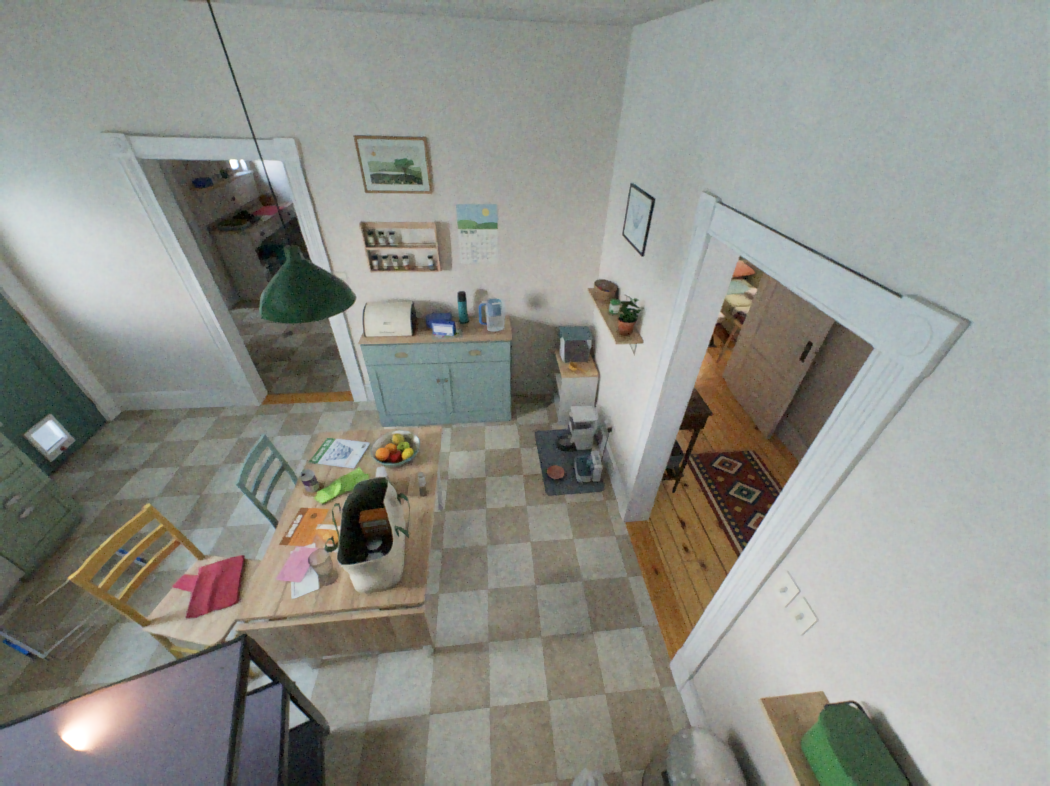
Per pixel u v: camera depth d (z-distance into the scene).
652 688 2.138
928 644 0.903
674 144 1.983
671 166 2.022
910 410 0.919
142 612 2.360
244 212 5.525
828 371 3.144
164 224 2.824
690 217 1.856
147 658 2.180
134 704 1.179
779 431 3.679
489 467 3.306
